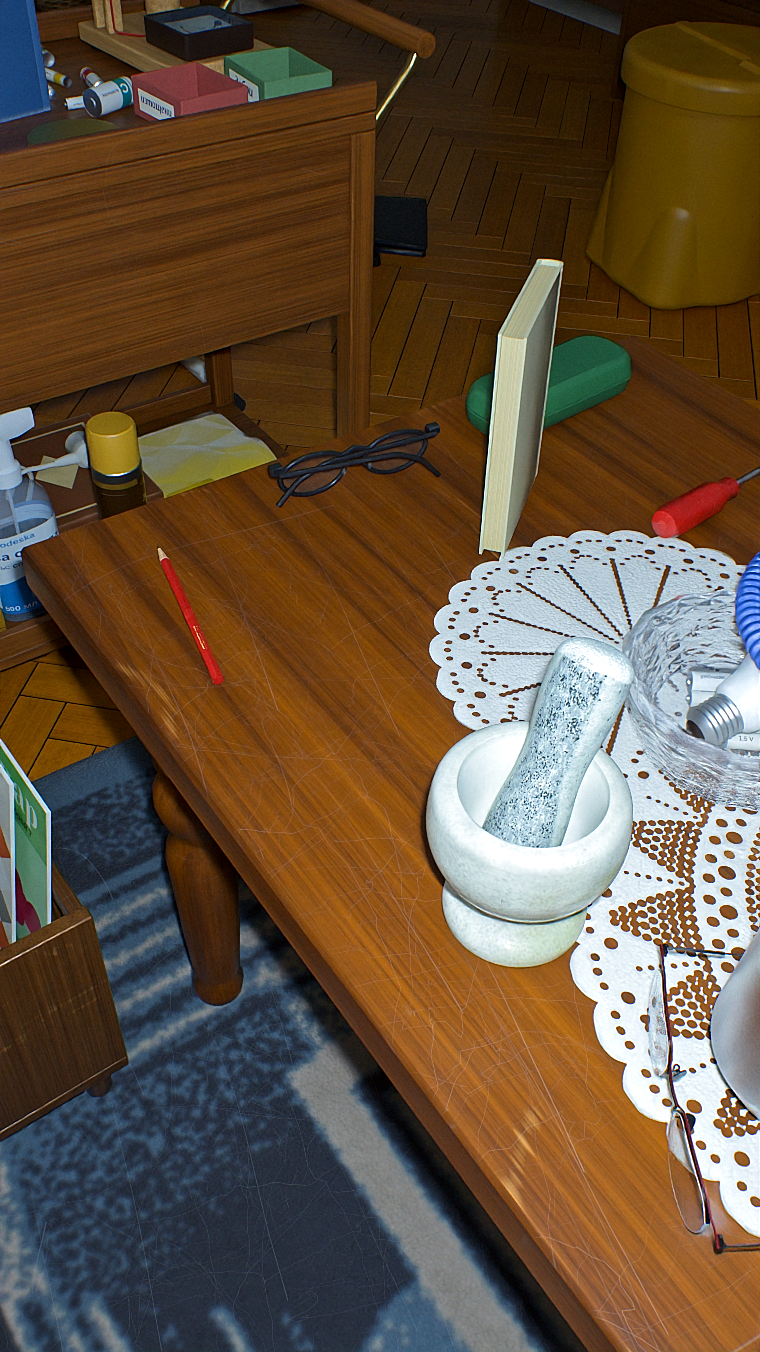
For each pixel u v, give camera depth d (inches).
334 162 46.27
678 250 82.40
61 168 40.09
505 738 22.84
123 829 49.38
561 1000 22.98
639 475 36.28
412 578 32.37
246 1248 37.30
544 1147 20.85
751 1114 21.38
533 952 23.18
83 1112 40.42
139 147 41.22
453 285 87.62
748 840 25.85
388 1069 22.92
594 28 136.79
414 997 22.96
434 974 23.34
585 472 36.33
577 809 23.16
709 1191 20.35
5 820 34.51
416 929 24.09
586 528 34.23
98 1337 35.35
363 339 52.30
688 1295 19.12
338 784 26.88
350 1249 37.35
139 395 75.20
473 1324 35.85
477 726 28.20
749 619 26.18
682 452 37.28
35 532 50.74
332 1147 39.73
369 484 35.59
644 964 23.51
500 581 32.22
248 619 30.96
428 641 30.50
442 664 29.75
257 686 29.14
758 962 19.20
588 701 20.97
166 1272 36.73
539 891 20.82
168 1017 43.12
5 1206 38.07
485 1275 36.88
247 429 65.50
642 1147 20.89
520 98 118.40
